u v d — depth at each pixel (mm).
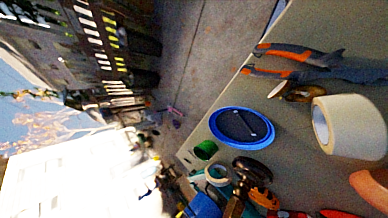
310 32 133
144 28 1495
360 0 104
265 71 166
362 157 90
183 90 1420
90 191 4176
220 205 384
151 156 5714
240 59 756
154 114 2245
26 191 3700
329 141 104
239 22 671
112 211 3964
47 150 4924
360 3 104
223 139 312
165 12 1087
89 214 3679
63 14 1094
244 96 229
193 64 1102
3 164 4088
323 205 204
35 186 3858
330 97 107
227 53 804
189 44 1032
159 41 1365
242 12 640
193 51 1032
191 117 1560
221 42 803
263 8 569
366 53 112
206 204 356
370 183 118
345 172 162
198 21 868
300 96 152
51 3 1000
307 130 175
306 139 181
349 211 178
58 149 5091
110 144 6182
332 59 119
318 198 205
